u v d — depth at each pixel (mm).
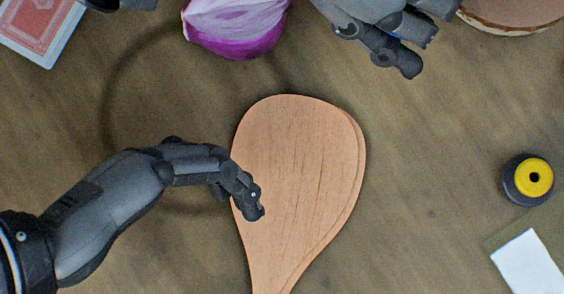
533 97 837
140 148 743
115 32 855
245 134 831
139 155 711
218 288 826
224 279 827
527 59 841
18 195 840
